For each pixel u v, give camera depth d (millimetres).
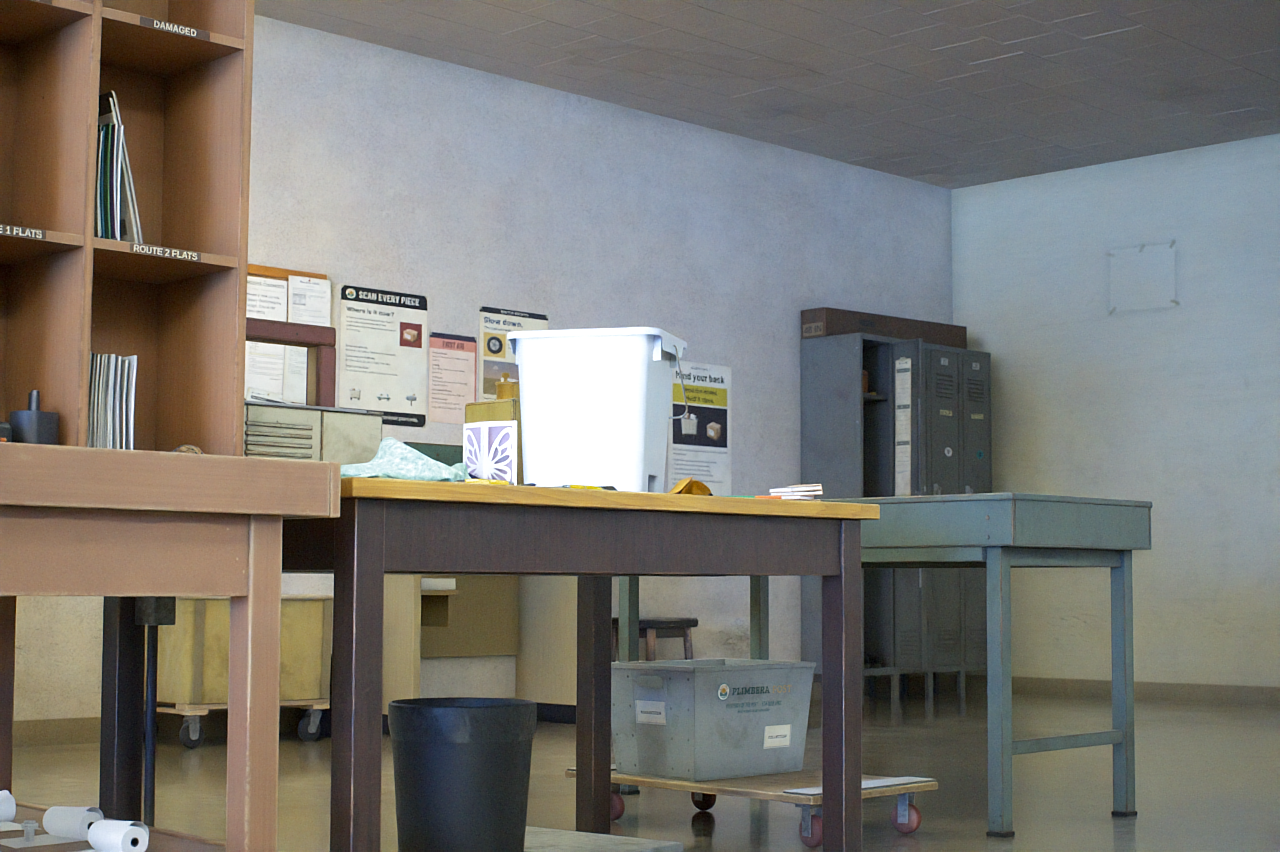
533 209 9087
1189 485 10266
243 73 3373
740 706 4873
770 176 10338
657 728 4847
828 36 8316
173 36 3296
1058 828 4870
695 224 9889
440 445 4298
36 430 3075
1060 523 4869
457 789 3885
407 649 7756
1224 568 10086
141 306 3503
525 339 3899
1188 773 6294
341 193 8287
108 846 3041
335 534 3310
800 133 10114
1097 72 8860
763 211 10279
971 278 11385
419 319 8553
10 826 3369
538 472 3877
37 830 3330
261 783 3047
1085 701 10250
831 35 8300
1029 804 5409
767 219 10299
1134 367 10555
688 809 5281
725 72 8915
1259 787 5845
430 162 8653
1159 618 10343
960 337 10996
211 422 3372
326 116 8253
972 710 9510
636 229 9577
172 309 3492
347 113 8334
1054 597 10830
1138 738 7752
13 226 3043
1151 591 10389
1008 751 4733
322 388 4048
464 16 8045
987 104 9473
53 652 7196
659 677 5114
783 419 10296
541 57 8674
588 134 9376
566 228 9233
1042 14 7964
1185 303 10353
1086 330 10792
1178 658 10245
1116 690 5163
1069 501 4898
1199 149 10348
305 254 8133
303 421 3808
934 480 10529
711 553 3916
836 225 10720
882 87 9166
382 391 8381
